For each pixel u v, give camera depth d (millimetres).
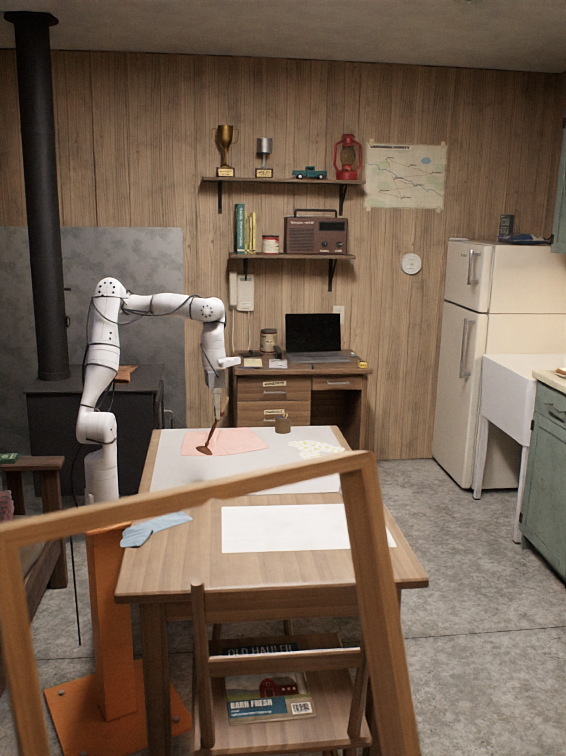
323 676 1638
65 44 3359
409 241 3964
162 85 3575
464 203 3944
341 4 2651
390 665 747
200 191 3744
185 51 3499
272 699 1549
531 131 3880
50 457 2691
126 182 3683
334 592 1295
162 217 3756
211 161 3709
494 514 3559
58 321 3196
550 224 3959
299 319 3903
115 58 3511
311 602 1297
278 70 3626
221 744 1417
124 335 3876
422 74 3723
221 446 2390
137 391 3110
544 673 2312
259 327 3990
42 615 2598
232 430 2566
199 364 4004
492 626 2581
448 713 2120
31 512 3471
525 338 3590
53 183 3048
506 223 3766
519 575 2954
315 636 1795
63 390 3081
